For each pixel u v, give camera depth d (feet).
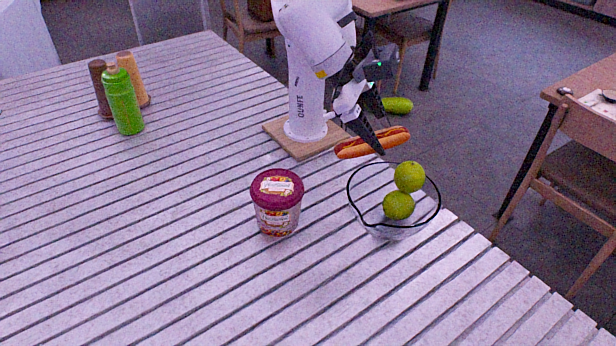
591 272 5.137
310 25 2.083
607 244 4.883
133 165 3.401
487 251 2.829
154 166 3.397
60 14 13.333
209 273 2.605
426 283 2.578
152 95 4.269
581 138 4.623
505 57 11.428
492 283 2.585
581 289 5.681
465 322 2.377
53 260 2.654
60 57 10.914
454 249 2.838
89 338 2.259
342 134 3.714
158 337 2.273
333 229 2.910
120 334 2.281
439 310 2.434
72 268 2.648
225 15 9.712
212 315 2.383
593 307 5.466
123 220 2.933
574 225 6.607
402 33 8.876
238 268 2.638
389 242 2.876
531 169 5.424
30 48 6.437
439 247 2.800
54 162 3.412
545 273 5.880
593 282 5.772
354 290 2.574
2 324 2.307
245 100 4.262
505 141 8.351
